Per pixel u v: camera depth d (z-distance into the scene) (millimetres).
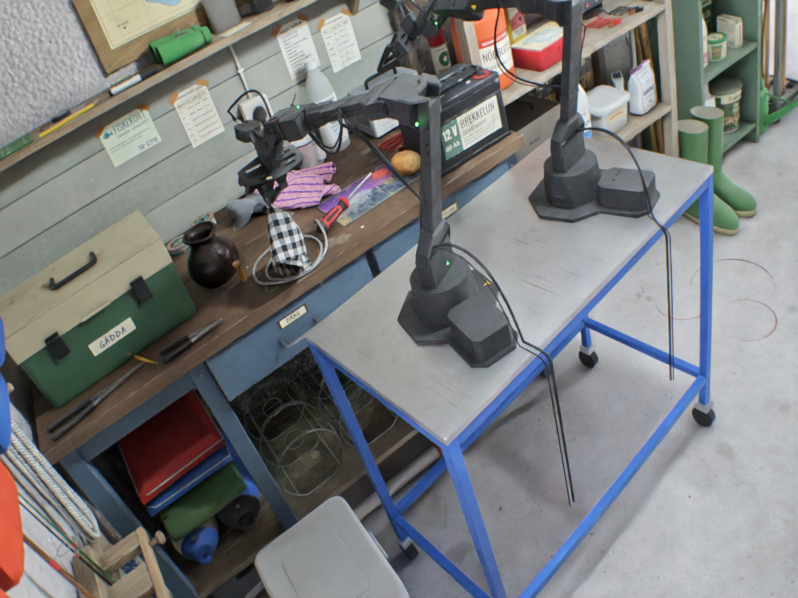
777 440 1786
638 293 2410
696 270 2406
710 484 1755
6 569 608
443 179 1672
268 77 1878
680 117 2692
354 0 1889
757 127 2864
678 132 2449
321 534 1602
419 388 1183
